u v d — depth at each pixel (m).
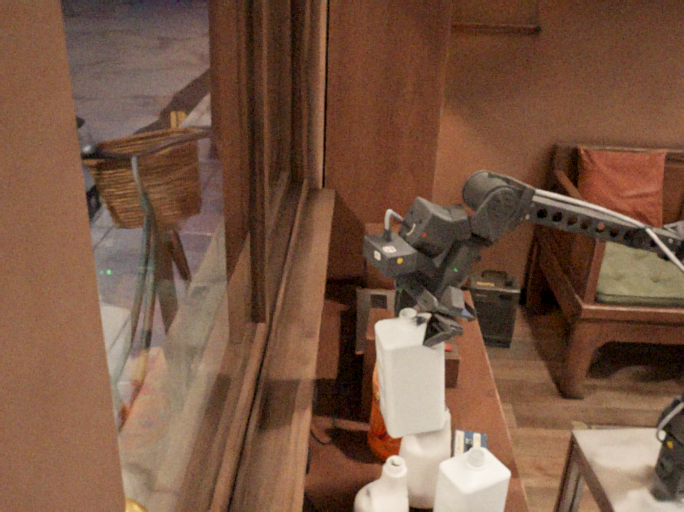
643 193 2.979
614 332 2.648
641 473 1.425
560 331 3.253
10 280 0.170
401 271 0.938
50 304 0.194
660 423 1.359
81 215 0.213
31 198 0.179
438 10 1.708
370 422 1.363
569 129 3.088
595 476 1.417
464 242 0.982
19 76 0.170
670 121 3.060
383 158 1.876
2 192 0.164
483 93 3.030
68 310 0.207
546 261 3.132
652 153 3.016
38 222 0.184
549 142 3.116
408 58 1.760
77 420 0.218
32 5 0.175
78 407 0.218
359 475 1.307
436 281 1.000
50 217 0.191
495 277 3.094
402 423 1.090
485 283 3.039
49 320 0.194
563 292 2.865
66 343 0.206
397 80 1.785
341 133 1.849
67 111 0.199
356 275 2.032
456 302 0.987
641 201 2.981
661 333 2.644
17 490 0.179
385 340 1.031
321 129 1.841
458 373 1.541
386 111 1.821
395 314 1.072
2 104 0.162
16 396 0.176
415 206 0.983
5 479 0.172
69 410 0.211
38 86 0.180
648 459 1.463
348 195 1.925
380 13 1.715
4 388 0.170
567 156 3.085
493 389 1.562
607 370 2.984
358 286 1.971
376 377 1.332
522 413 2.701
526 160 3.155
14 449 0.176
